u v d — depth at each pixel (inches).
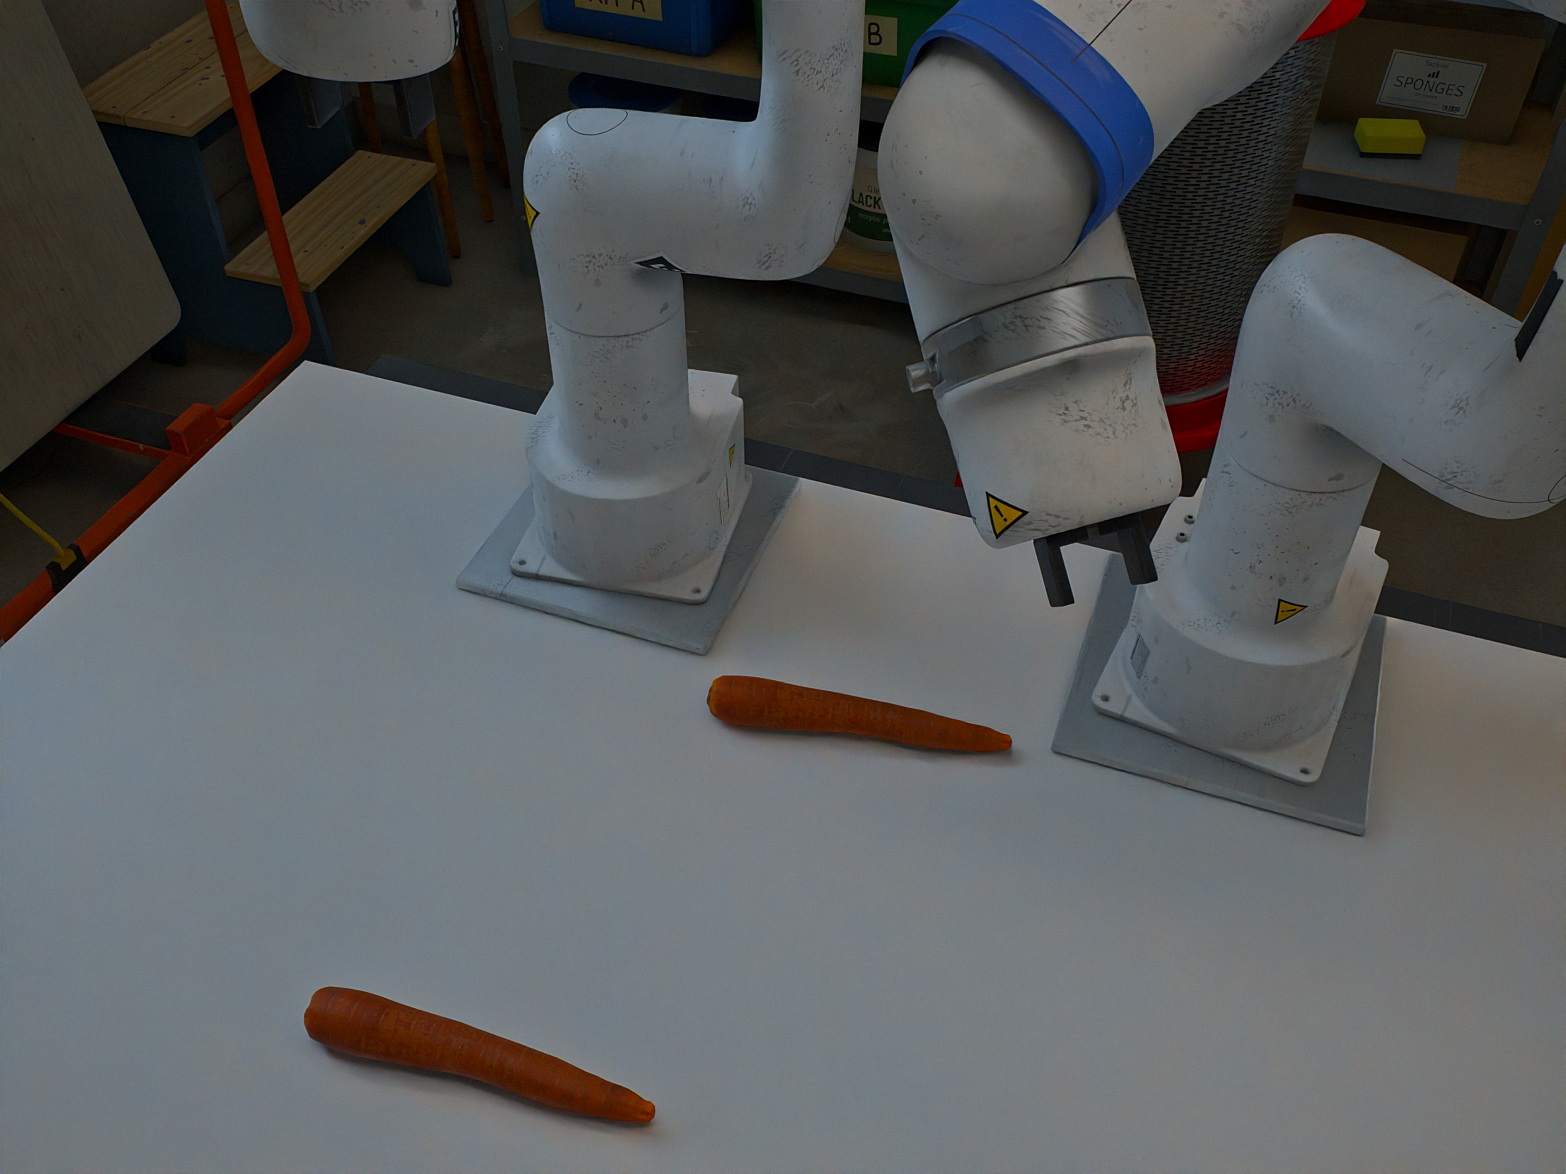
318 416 41.29
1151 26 16.46
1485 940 28.84
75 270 83.27
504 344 102.06
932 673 34.08
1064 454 18.97
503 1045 26.30
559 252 30.26
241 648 34.66
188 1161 25.58
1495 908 29.38
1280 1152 25.70
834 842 30.56
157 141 87.11
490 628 35.15
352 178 99.99
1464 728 32.85
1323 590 29.75
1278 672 29.87
